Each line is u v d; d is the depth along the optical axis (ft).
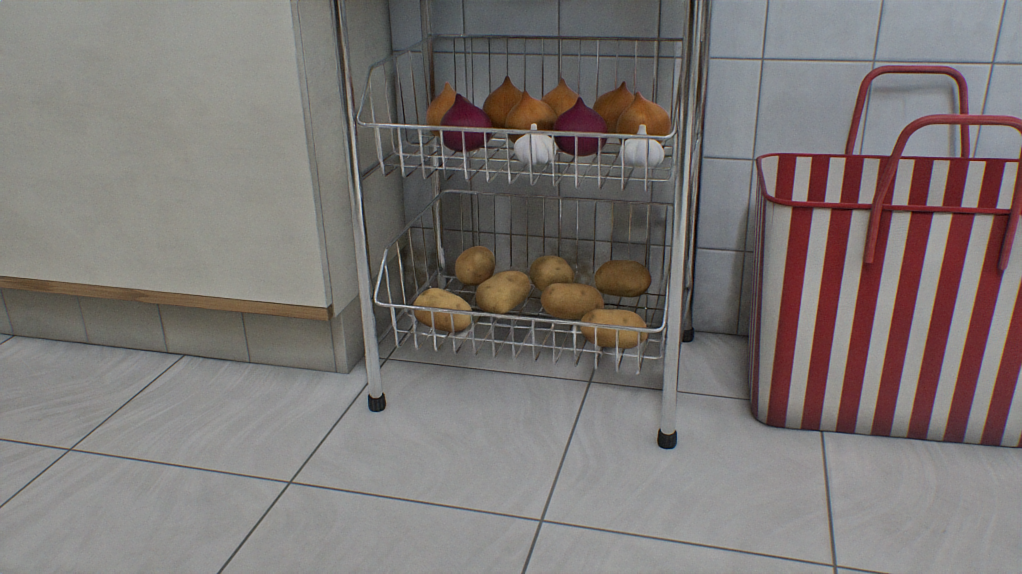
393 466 3.846
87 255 4.444
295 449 3.980
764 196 3.646
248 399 4.376
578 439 3.996
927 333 3.697
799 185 4.197
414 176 4.967
